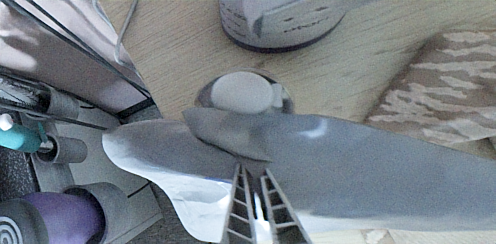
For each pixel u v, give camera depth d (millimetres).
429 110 180
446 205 119
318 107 224
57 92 508
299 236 113
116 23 366
